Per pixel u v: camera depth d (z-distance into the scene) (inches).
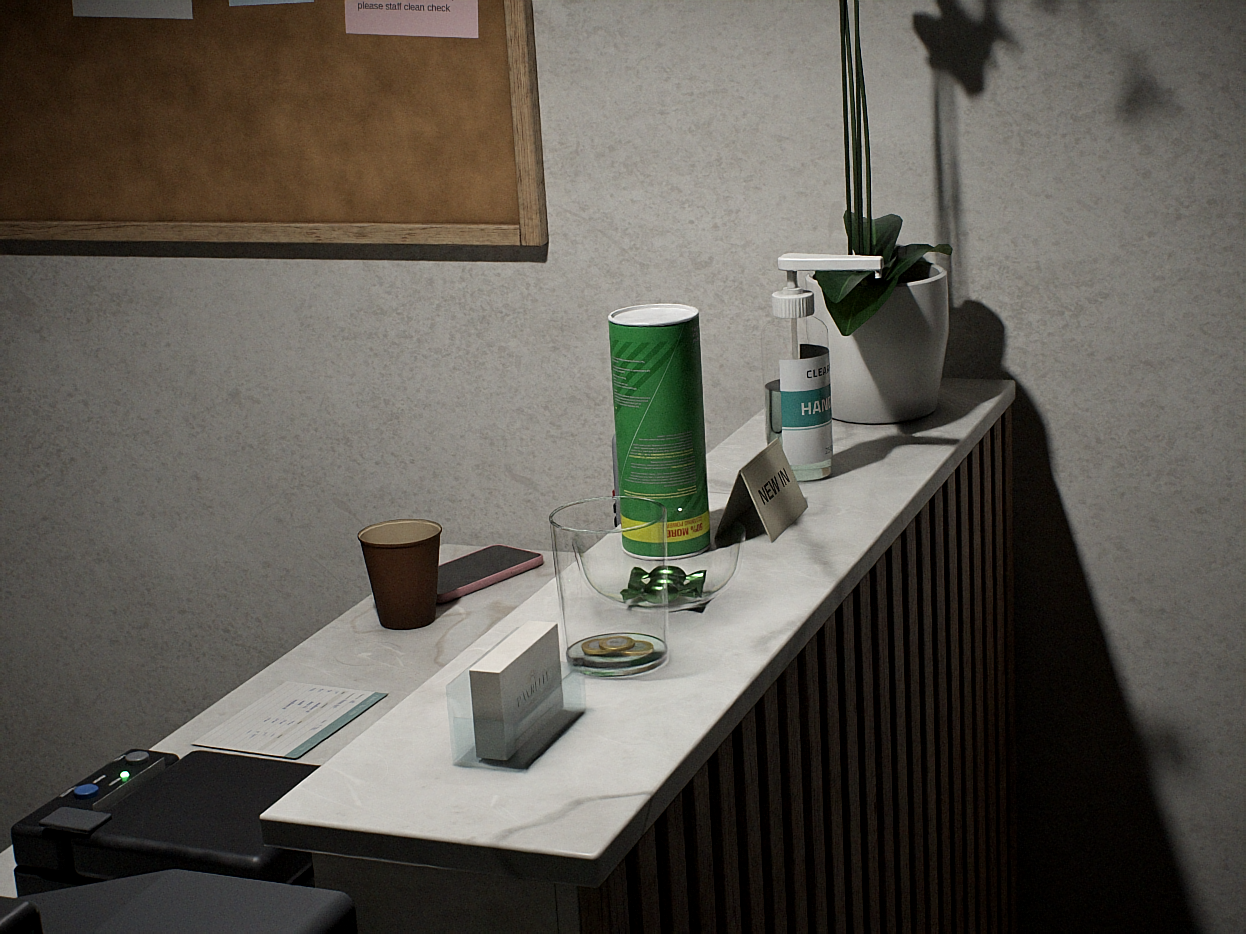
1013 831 87.20
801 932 61.06
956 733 77.27
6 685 106.05
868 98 82.95
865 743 66.28
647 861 49.72
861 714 65.99
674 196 86.83
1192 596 83.59
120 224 95.52
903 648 69.92
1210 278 80.14
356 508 96.09
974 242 82.96
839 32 82.67
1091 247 81.41
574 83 87.08
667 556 64.87
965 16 80.80
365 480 95.54
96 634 103.20
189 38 92.16
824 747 62.74
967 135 81.96
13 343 100.41
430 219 90.35
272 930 44.11
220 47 91.74
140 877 47.19
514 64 86.82
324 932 44.47
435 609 84.56
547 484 92.35
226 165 93.16
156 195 94.82
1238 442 81.38
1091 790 87.20
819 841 62.26
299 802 49.97
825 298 74.29
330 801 49.93
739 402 88.20
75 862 55.48
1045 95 80.52
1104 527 84.11
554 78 87.33
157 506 99.93
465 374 92.36
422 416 93.65
